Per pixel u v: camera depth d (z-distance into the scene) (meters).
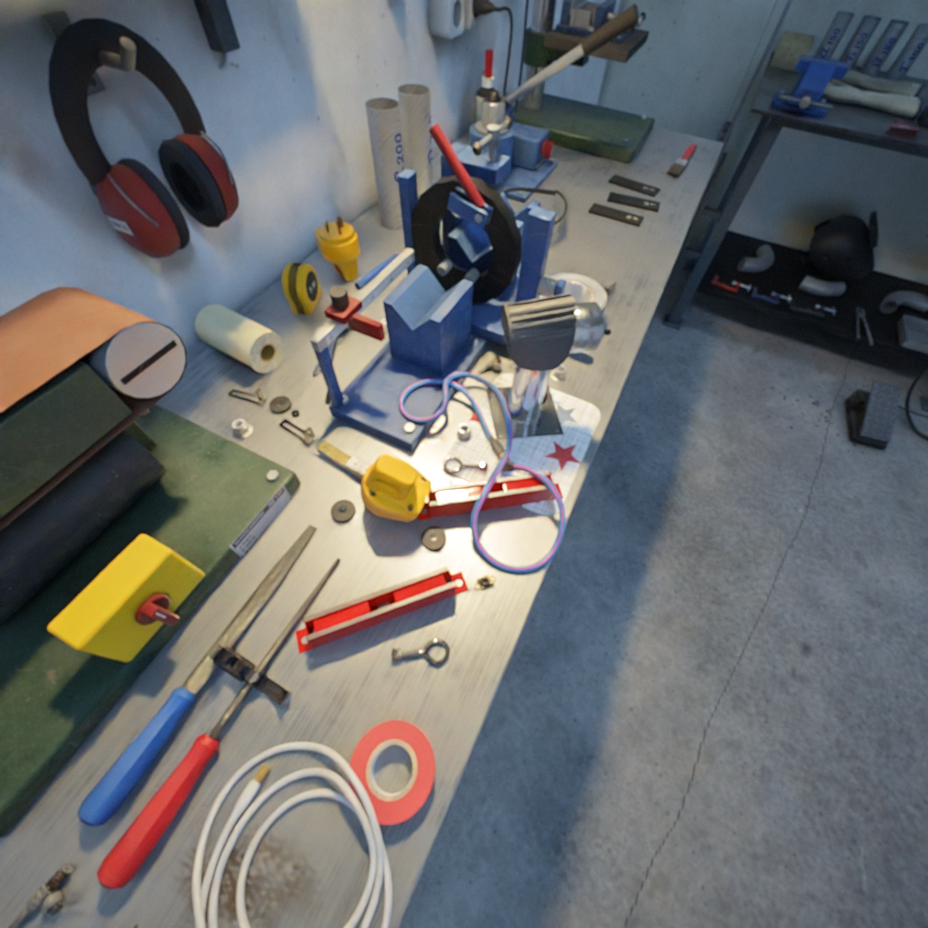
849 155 1.967
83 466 0.408
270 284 0.790
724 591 1.439
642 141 1.143
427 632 0.467
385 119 0.737
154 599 0.398
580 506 1.590
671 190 1.042
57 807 0.375
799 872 1.060
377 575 0.498
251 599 0.468
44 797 0.378
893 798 1.150
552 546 0.518
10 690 0.395
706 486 1.662
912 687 1.302
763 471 1.712
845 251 1.934
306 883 0.356
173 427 0.562
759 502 1.633
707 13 1.840
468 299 0.621
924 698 1.287
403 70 0.879
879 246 2.158
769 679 1.297
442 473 0.577
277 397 0.629
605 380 0.685
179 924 0.340
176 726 0.411
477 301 0.699
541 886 1.027
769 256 2.038
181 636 0.454
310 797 0.382
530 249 0.599
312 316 0.738
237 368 0.665
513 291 0.767
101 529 0.445
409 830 0.377
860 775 1.175
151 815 0.355
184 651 0.446
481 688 0.440
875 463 1.758
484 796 1.115
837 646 1.358
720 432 1.811
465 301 0.614
